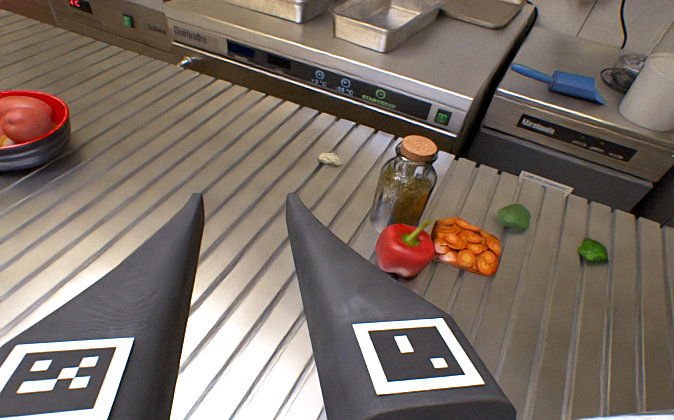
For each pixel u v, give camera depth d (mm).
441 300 641
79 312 77
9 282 589
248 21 1017
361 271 98
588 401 554
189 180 782
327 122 933
